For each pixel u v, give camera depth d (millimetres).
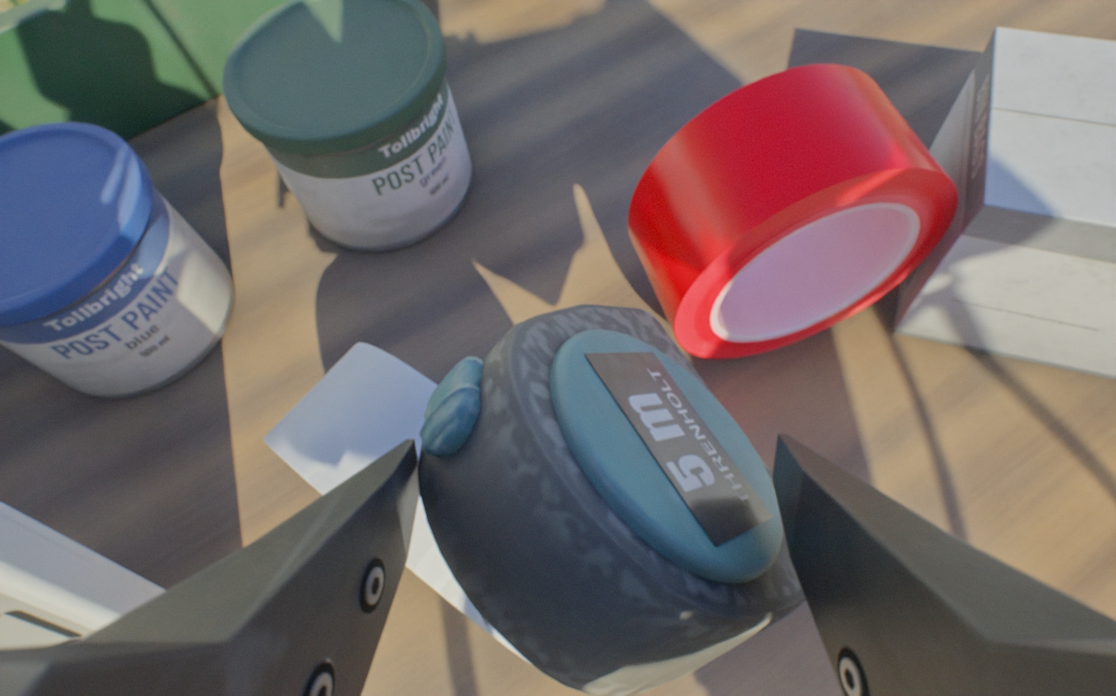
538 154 374
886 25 397
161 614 77
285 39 309
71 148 289
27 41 339
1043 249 239
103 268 262
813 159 217
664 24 412
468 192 363
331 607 93
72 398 328
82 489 306
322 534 93
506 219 355
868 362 304
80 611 188
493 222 355
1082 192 227
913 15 398
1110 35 379
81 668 54
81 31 349
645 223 261
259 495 299
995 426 286
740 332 287
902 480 279
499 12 429
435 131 313
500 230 352
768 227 221
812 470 107
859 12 403
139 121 398
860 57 387
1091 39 257
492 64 408
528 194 362
